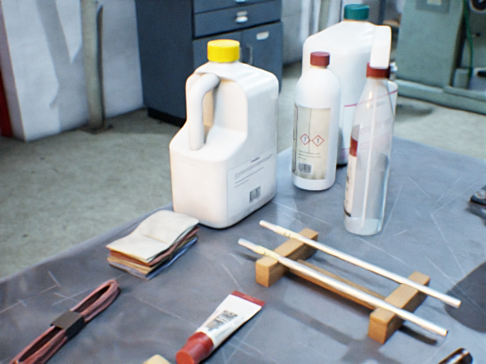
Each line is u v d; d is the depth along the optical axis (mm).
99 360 647
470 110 4028
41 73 3463
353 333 688
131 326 699
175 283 778
